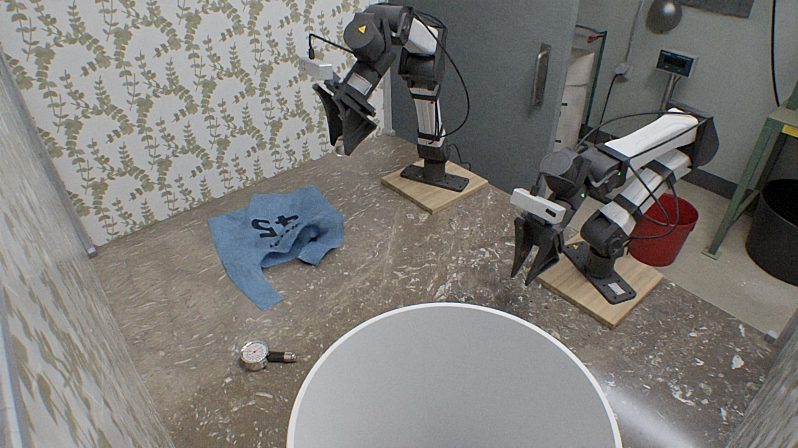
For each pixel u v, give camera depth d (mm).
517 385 576
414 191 1363
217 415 827
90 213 1168
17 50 912
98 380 359
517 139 1914
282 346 950
